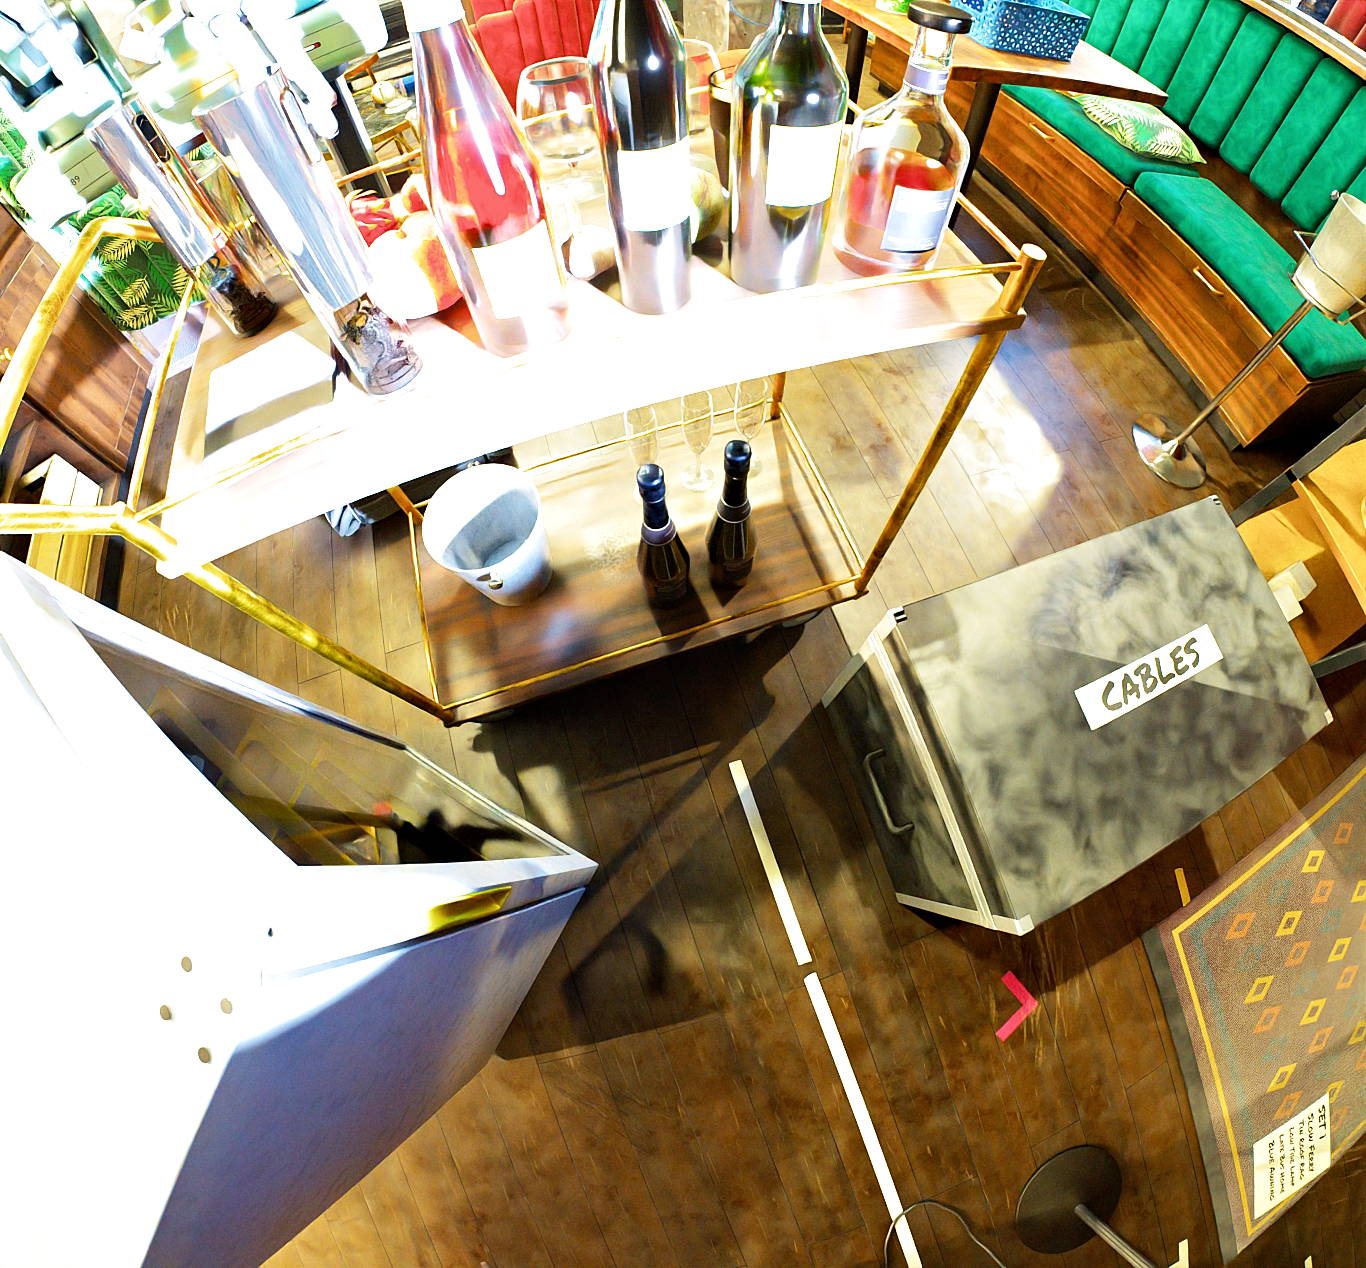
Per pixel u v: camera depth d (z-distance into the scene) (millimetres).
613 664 972
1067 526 1268
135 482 340
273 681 1167
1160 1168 742
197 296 1372
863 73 2271
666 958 969
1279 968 864
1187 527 744
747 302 372
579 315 437
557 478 1107
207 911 229
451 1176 807
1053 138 1411
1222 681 656
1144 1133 778
